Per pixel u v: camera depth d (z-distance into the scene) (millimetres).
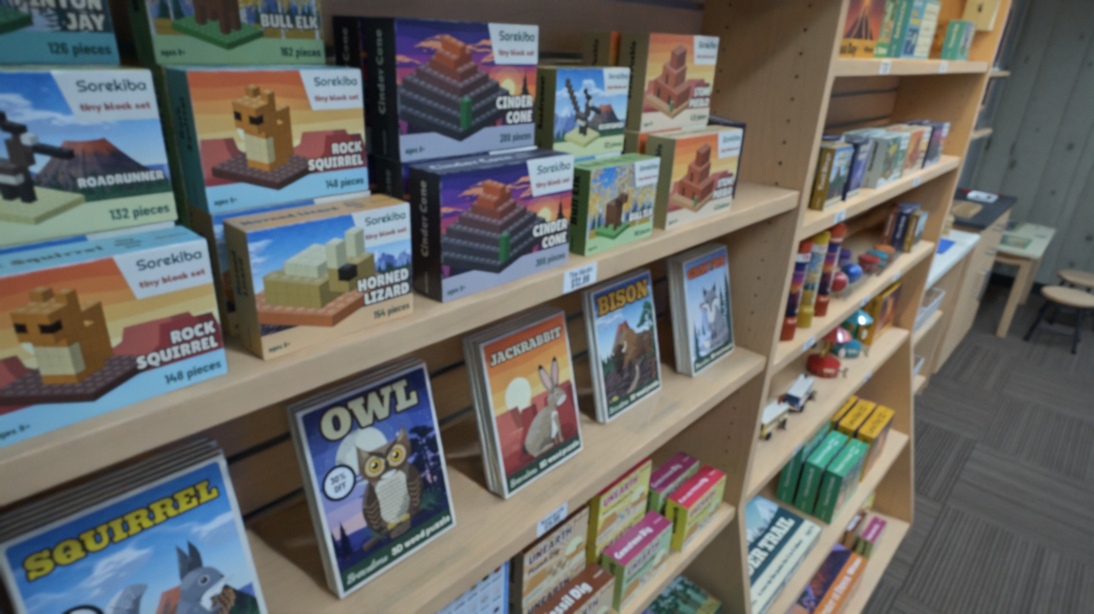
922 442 2881
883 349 1898
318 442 560
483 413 708
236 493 649
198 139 392
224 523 493
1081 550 2291
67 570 422
